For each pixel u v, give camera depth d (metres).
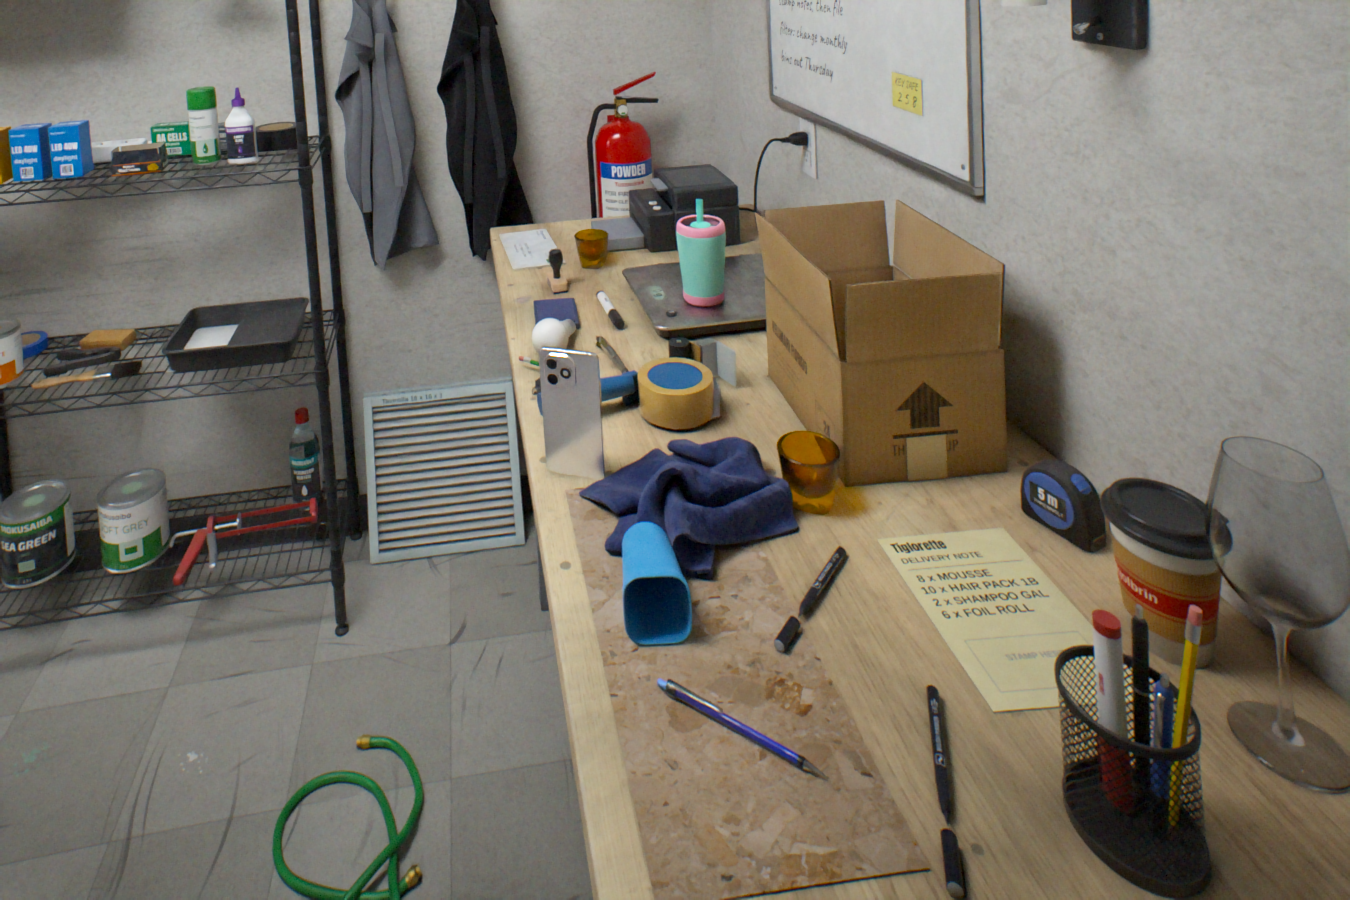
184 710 1.818
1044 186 1.040
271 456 2.288
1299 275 0.738
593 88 2.313
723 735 0.715
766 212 1.273
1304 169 0.726
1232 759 0.689
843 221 1.278
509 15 2.278
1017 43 1.072
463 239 2.303
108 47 2.183
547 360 1.061
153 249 2.225
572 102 2.309
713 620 0.830
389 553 2.199
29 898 1.502
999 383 1.018
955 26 1.183
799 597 0.855
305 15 2.227
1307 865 0.618
